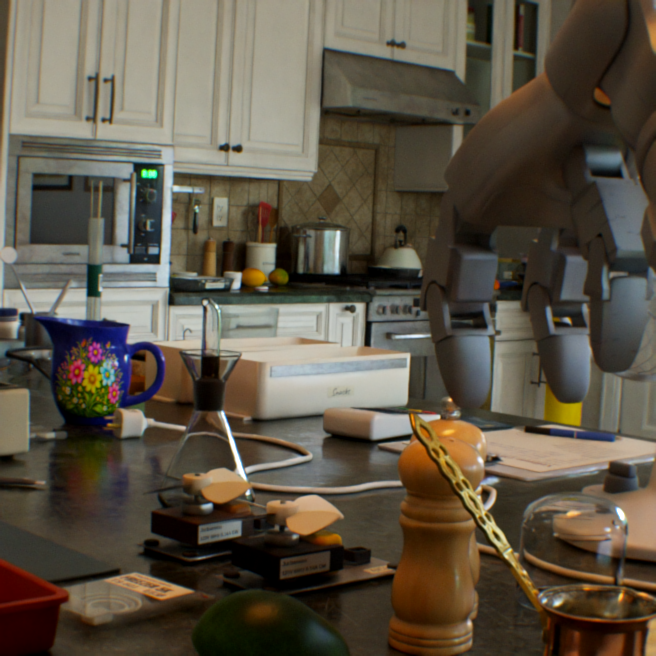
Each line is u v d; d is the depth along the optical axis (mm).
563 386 618
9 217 3844
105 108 4040
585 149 544
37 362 2021
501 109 557
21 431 1312
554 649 628
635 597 651
